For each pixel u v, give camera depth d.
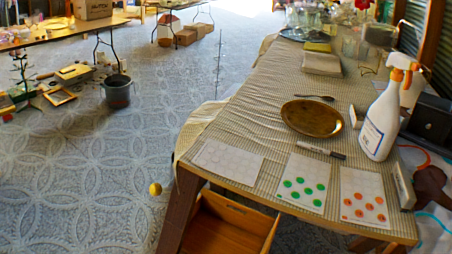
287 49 1.158
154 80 2.644
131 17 5.263
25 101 2.007
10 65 2.829
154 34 4.657
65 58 3.245
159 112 1.988
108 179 1.196
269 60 1.024
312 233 0.705
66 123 1.747
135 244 0.769
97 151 1.449
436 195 0.188
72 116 1.858
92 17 2.640
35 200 0.954
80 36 4.430
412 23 1.040
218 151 0.473
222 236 0.790
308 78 0.804
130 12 6.670
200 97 2.243
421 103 0.350
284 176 0.370
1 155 1.248
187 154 0.472
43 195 1.001
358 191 0.280
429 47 0.730
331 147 0.424
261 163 0.418
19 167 1.179
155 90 2.405
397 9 1.200
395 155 0.331
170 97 2.257
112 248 0.738
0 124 1.580
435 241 0.115
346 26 1.581
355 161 0.359
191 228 0.853
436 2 0.701
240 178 0.384
